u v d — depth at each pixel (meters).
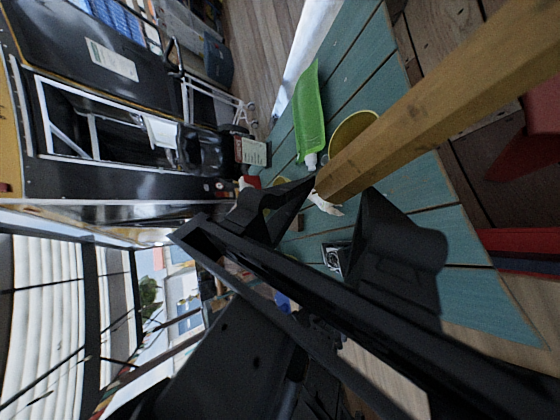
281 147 0.549
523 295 0.226
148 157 3.485
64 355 2.379
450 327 0.282
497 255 0.485
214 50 2.341
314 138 0.382
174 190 1.900
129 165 1.712
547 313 0.217
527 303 0.225
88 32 1.748
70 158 1.494
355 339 0.061
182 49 2.548
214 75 2.553
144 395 0.054
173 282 8.434
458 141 0.650
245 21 2.034
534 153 0.381
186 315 4.962
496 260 0.475
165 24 2.272
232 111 2.650
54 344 2.266
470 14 0.630
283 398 0.085
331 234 0.403
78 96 2.242
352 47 0.313
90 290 2.712
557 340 0.217
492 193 0.602
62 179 1.434
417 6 0.734
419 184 0.246
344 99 0.334
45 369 2.135
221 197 2.227
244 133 1.303
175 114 2.097
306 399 0.199
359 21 0.301
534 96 0.322
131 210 1.811
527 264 0.444
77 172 1.491
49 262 2.308
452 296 0.234
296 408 0.189
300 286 0.052
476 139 0.619
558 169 0.525
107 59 1.783
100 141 2.879
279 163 0.572
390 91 0.267
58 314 2.333
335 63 0.345
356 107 0.314
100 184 1.547
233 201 2.340
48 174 1.405
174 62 2.379
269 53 1.671
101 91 1.737
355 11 0.306
